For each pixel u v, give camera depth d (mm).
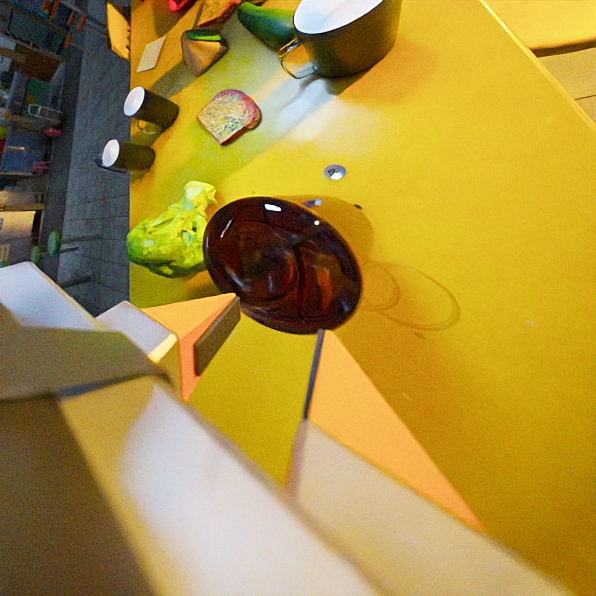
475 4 183
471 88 176
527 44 339
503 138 160
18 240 3853
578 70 544
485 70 172
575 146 140
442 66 190
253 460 235
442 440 154
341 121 237
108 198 2294
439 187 178
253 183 298
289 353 230
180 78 471
